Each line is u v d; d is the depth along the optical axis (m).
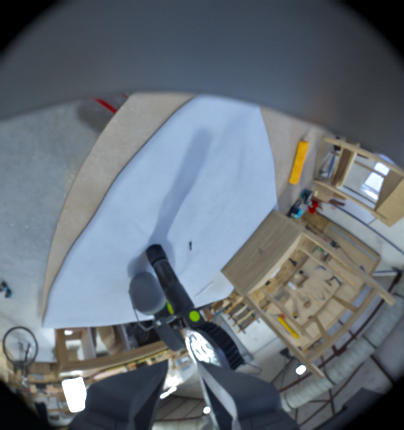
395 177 0.371
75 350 1.822
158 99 0.161
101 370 0.827
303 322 1.842
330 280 1.846
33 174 0.549
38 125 0.440
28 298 0.801
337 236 2.035
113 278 0.292
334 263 1.918
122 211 0.223
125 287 0.334
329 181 0.819
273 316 2.197
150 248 0.297
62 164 0.656
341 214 1.805
